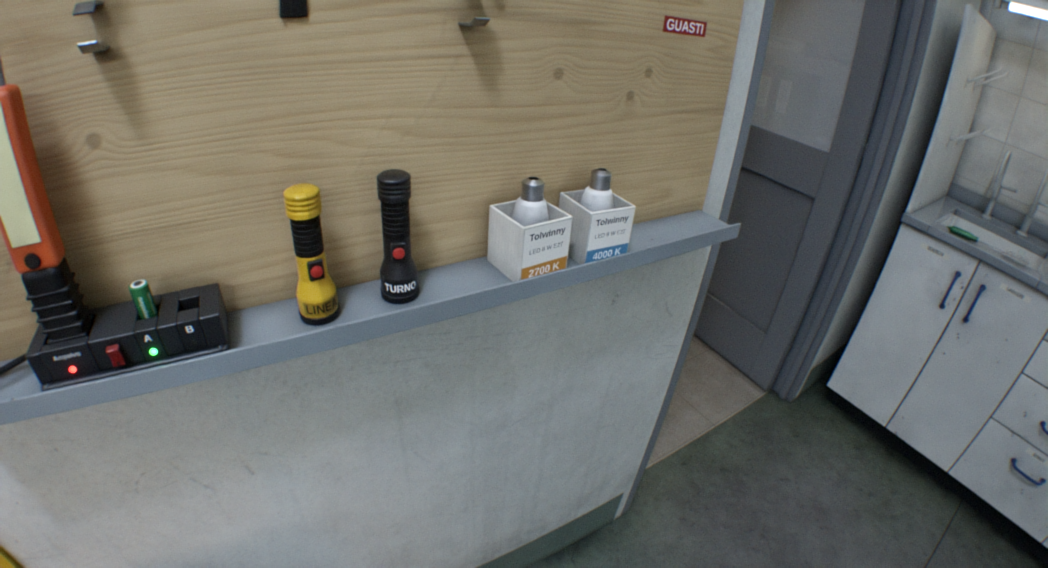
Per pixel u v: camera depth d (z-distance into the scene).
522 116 0.550
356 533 0.755
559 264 0.578
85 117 0.317
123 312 0.372
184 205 0.398
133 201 0.369
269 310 0.475
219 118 0.384
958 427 1.275
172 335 0.372
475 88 0.504
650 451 1.216
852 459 1.526
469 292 0.537
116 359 0.344
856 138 1.365
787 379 1.796
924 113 1.335
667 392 1.094
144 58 0.327
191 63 0.350
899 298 1.445
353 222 0.500
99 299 0.383
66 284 0.318
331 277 0.515
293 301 0.493
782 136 1.618
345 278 0.524
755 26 0.702
